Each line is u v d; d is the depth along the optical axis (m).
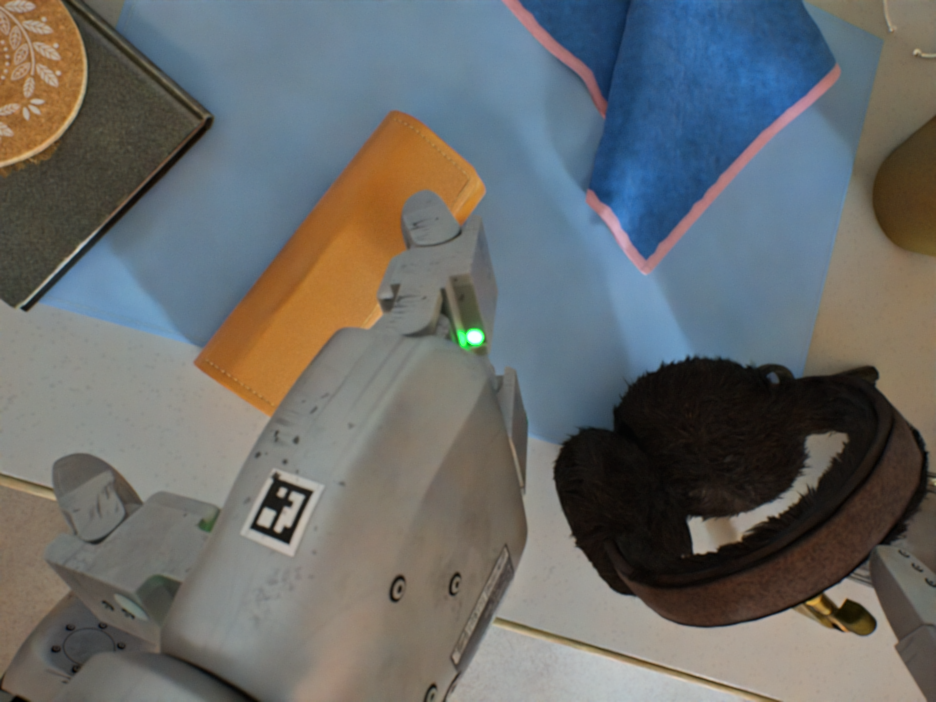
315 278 0.320
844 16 0.450
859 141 0.452
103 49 0.317
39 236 0.310
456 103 0.377
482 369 0.151
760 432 0.336
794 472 0.346
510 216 0.385
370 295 0.329
